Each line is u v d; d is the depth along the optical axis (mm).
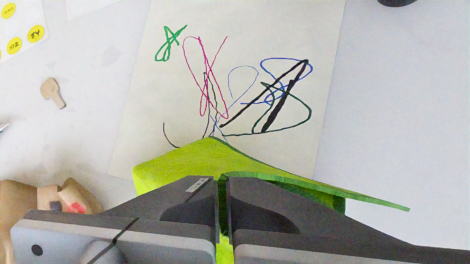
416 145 229
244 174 130
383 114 242
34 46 447
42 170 392
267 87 285
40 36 444
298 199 100
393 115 239
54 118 401
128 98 354
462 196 212
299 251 59
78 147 373
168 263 68
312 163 256
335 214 88
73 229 79
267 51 292
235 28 312
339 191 159
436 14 239
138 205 109
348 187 243
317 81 266
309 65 273
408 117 235
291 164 264
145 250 69
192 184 122
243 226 105
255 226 101
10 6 492
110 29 388
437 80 231
